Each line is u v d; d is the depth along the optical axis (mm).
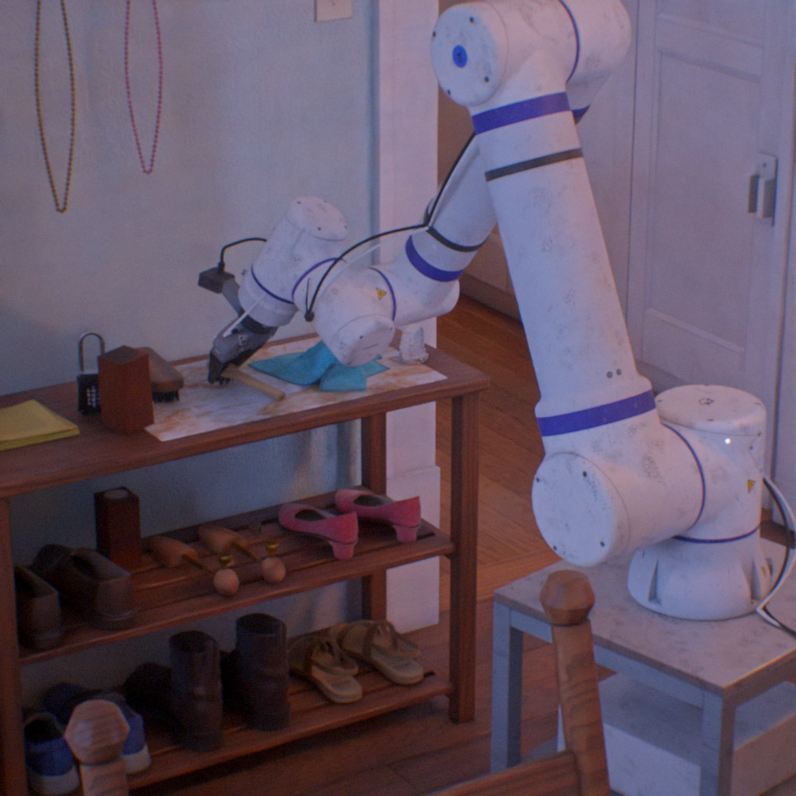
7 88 3493
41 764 3516
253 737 3702
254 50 3704
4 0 3448
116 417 3435
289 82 3757
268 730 3718
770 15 4451
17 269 3594
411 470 4118
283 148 3789
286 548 3765
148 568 3697
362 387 3612
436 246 3390
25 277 3605
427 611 4222
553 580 1871
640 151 5152
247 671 3712
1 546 3306
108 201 3644
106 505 3649
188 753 3654
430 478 4132
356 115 3847
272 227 3824
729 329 5012
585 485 2974
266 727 3715
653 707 3279
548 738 3844
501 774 1857
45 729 3679
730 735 3009
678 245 5110
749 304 4670
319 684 3850
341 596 4110
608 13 3065
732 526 3125
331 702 3822
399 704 3820
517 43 2959
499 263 5775
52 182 3524
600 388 2990
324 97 3802
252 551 3754
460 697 3873
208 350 3829
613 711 3268
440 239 3376
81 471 3326
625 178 5218
